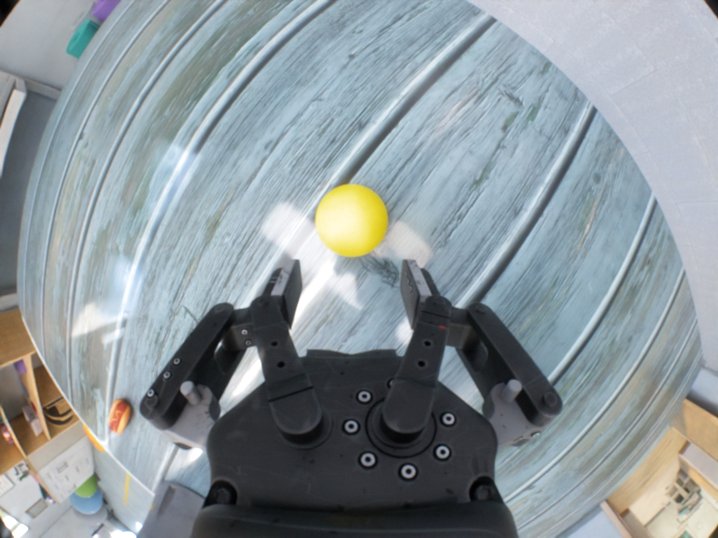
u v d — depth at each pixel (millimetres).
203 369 74
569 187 233
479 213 245
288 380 63
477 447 51
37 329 341
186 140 250
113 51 226
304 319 271
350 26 220
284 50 228
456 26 211
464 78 224
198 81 237
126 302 288
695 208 149
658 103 118
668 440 1042
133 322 292
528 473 293
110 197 267
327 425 57
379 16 215
